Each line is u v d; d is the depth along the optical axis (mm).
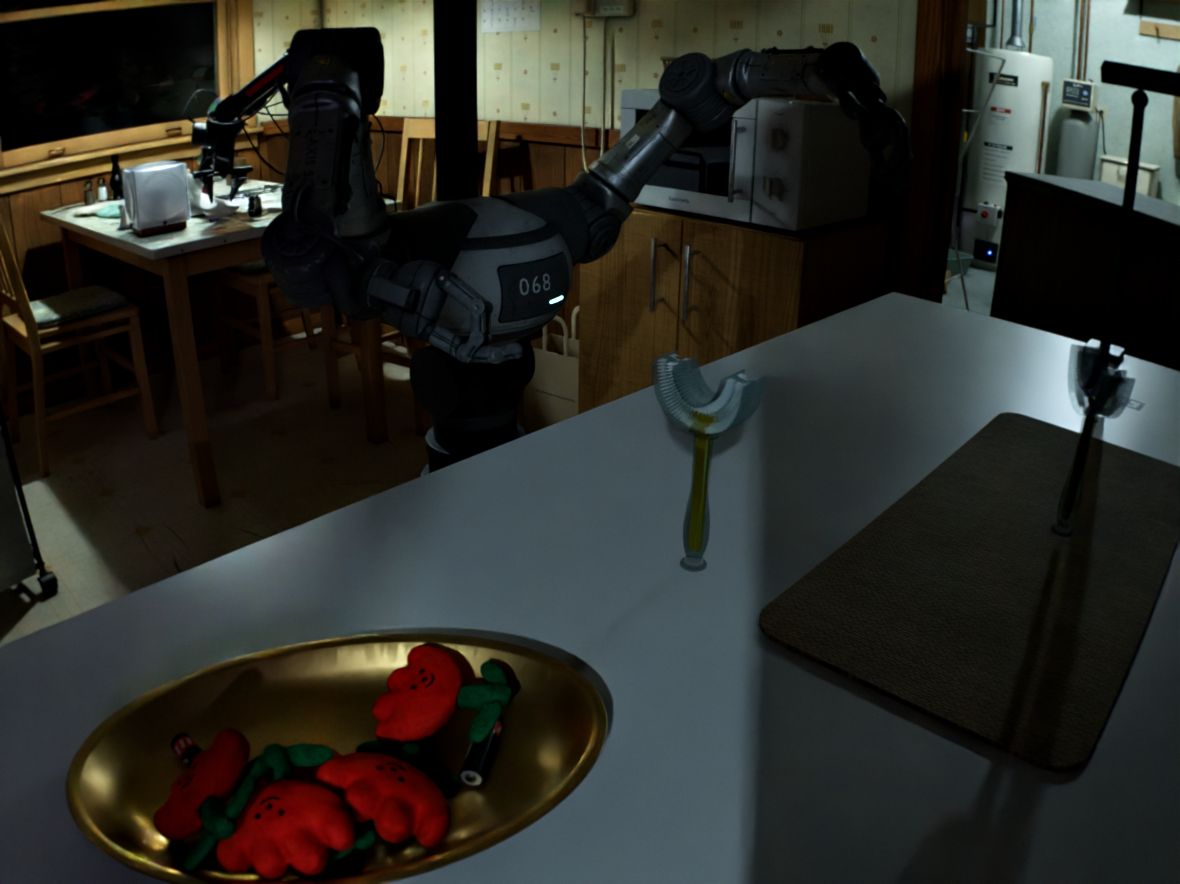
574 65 2542
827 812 442
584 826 437
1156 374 1118
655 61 2341
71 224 2396
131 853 370
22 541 1824
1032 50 4974
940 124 1860
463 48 964
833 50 941
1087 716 490
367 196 841
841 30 1941
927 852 410
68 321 2430
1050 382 1067
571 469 823
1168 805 415
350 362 3407
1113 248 1851
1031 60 4581
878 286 2057
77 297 2601
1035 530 709
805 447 873
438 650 523
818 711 519
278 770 411
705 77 1057
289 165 661
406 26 3007
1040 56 4581
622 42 2395
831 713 516
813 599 623
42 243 2792
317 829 378
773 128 1703
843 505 762
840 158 1803
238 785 413
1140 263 1762
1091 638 564
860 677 541
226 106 2055
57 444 2681
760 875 405
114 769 437
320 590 634
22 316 2286
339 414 2929
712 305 1930
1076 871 384
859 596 626
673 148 1127
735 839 428
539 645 581
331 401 2967
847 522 734
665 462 839
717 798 455
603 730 472
